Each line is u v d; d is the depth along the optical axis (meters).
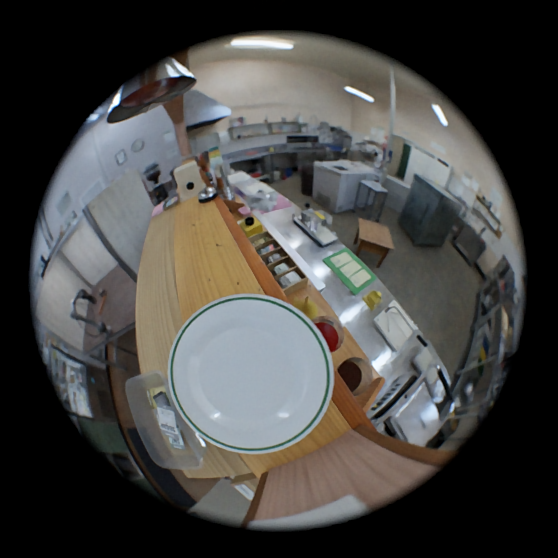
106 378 1.000
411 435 0.215
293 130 3.105
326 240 1.034
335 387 0.193
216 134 2.558
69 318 0.540
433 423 0.200
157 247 0.410
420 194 1.740
